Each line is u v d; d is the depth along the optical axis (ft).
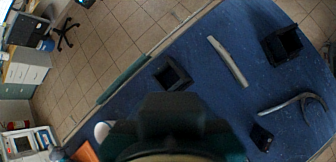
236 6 1.300
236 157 0.204
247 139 1.217
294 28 0.885
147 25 4.471
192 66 1.444
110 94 1.977
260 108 1.193
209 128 0.285
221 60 1.347
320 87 0.955
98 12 5.330
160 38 4.290
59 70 6.058
